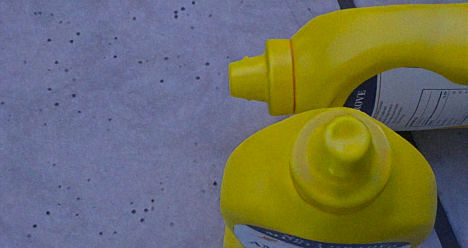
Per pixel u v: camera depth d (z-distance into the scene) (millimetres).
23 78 576
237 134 564
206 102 571
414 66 481
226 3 593
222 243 542
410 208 401
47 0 594
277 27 588
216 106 570
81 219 546
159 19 589
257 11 592
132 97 572
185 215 547
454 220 546
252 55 582
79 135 563
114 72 577
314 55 496
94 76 576
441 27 488
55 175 555
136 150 561
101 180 554
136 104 570
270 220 399
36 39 584
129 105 570
